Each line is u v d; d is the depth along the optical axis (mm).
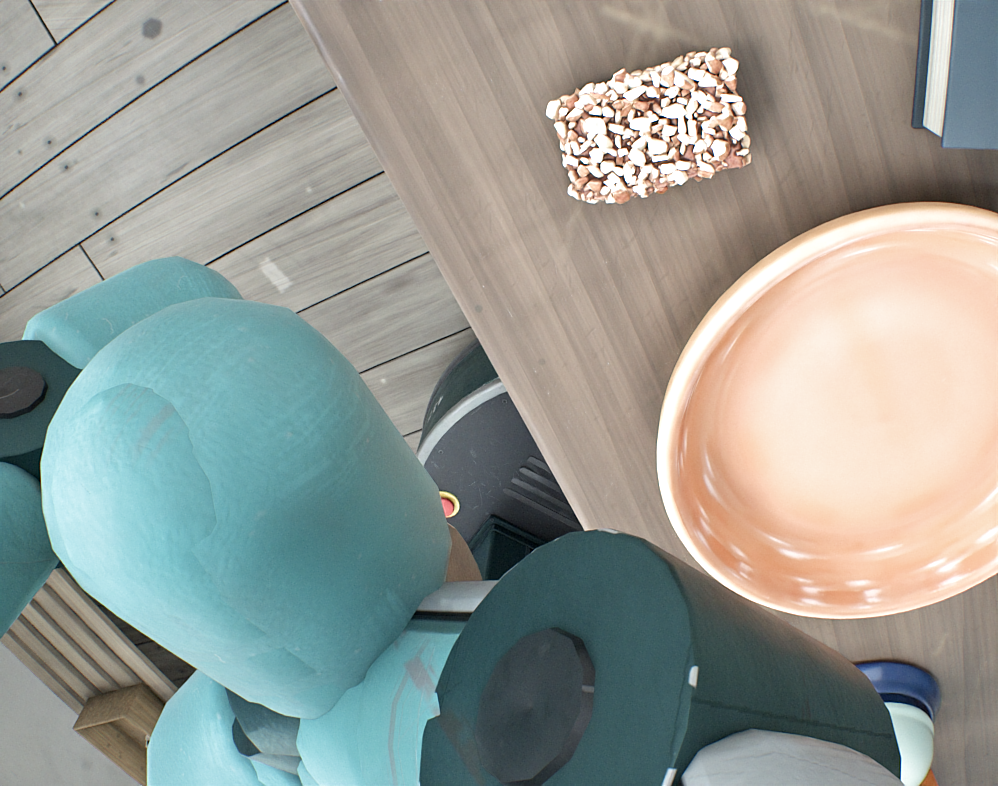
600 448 285
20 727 1680
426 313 1273
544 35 212
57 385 70
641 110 211
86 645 1534
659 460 252
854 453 264
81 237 1249
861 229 205
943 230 212
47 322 74
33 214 1232
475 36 214
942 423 255
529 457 1094
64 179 1194
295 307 1286
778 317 243
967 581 269
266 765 62
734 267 244
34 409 67
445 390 1175
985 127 189
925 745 316
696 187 232
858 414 256
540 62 217
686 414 252
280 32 1052
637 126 211
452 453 1104
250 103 1111
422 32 215
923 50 200
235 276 1265
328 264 1240
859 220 205
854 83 210
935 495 273
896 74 207
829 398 254
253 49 1067
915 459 264
